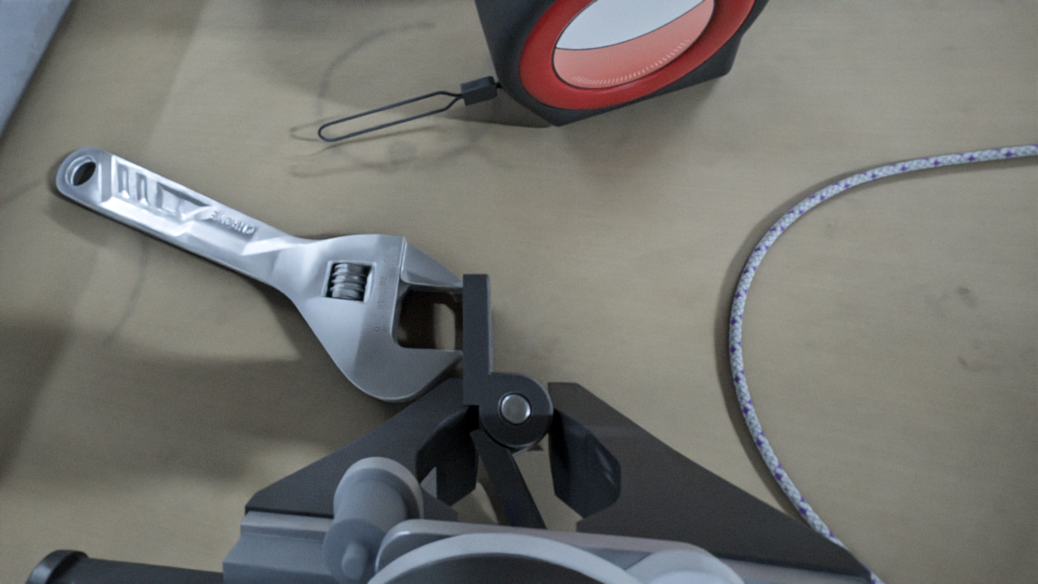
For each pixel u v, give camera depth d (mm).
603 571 70
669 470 118
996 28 209
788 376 176
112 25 311
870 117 205
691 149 213
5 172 281
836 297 183
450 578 68
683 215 203
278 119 259
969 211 186
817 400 172
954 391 167
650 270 198
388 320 196
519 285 205
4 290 251
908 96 205
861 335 177
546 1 161
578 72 194
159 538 194
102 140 277
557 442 152
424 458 137
